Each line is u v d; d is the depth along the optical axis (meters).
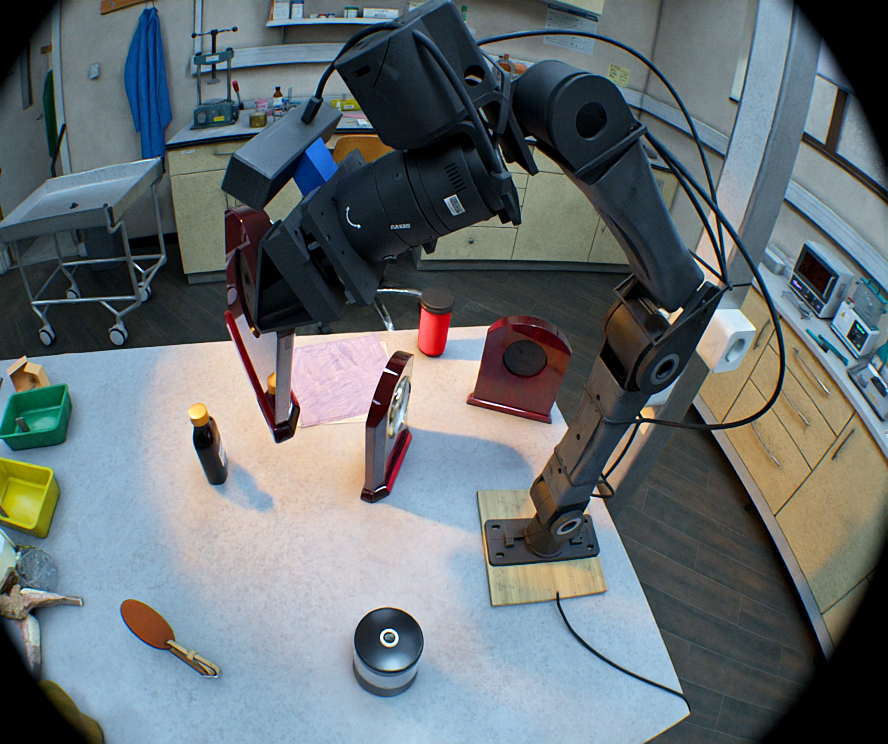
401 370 0.636
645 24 2.461
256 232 0.345
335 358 0.932
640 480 0.728
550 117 0.234
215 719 0.402
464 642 0.544
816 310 1.445
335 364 0.919
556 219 2.701
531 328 0.755
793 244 1.786
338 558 0.621
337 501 0.693
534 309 2.631
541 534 0.611
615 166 0.257
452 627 0.560
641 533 1.574
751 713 0.926
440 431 0.826
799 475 1.321
